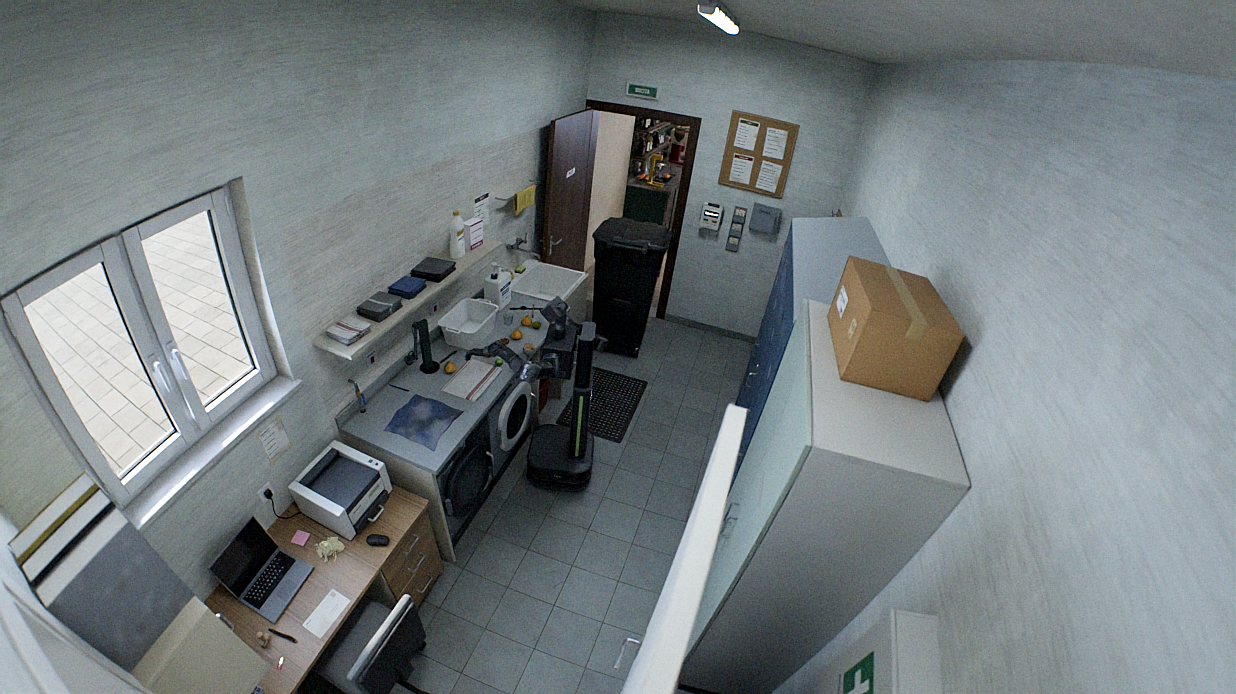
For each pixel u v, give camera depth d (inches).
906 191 90.28
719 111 161.97
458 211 106.92
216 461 61.56
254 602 62.24
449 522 104.53
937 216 71.12
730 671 78.80
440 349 118.30
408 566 86.63
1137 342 24.45
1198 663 11.87
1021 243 43.90
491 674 87.12
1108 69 28.28
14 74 19.56
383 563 75.93
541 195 161.50
